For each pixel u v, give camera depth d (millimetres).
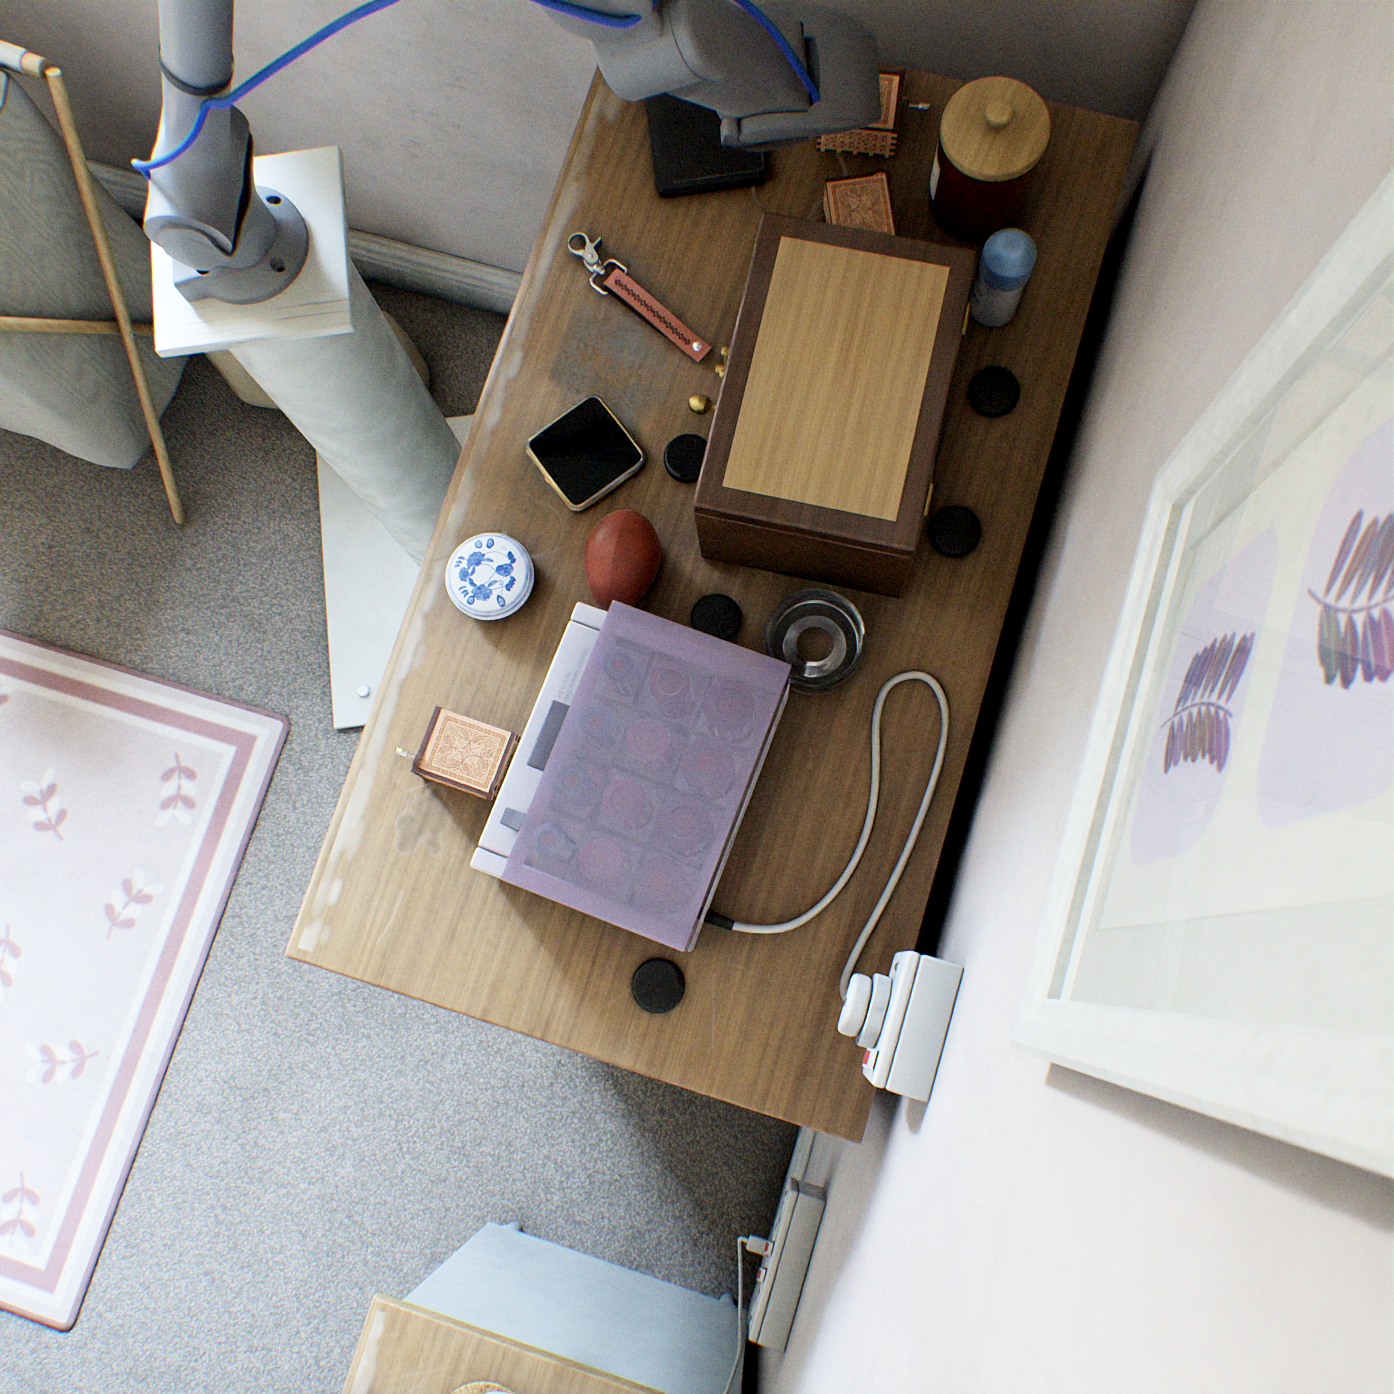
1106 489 827
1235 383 467
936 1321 606
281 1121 1897
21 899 1973
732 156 1108
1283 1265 272
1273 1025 279
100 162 2056
